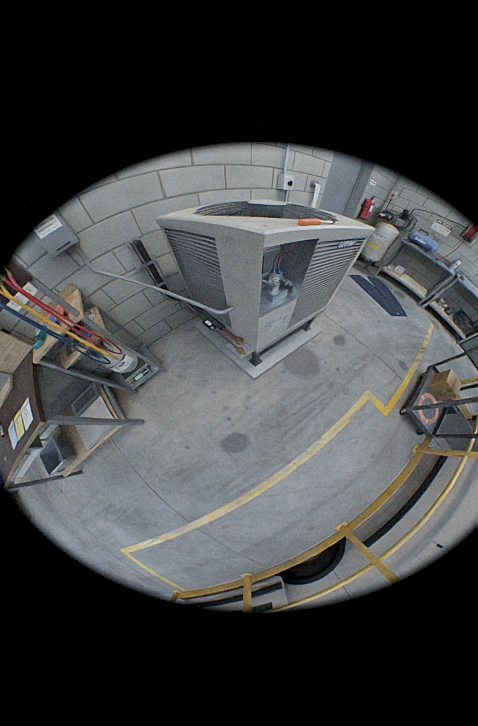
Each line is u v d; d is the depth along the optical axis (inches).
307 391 49.75
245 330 30.97
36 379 15.17
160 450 42.05
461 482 20.30
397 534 21.34
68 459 26.52
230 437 44.53
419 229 37.88
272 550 30.05
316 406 48.20
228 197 20.32
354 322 60.34
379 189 24.67
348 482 39.64
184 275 31.82
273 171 14.67
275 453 43.23
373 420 46.75
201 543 30.35
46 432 29.15
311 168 14.31
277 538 32.28
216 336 52.24
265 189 20.74
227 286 21.67
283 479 40.44
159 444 42.69
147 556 24.38
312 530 33.30
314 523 34.42
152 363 42.14
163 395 48.00
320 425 46.22
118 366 36.63
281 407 47.91
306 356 53.84
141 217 15.89
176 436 43.89
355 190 27.88
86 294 22.94
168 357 52.50
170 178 9.79
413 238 40.82
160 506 35.04
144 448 41.85
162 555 25.82
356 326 59.63
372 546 22.40
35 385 14.44
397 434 44.88
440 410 42.31
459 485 20.10
